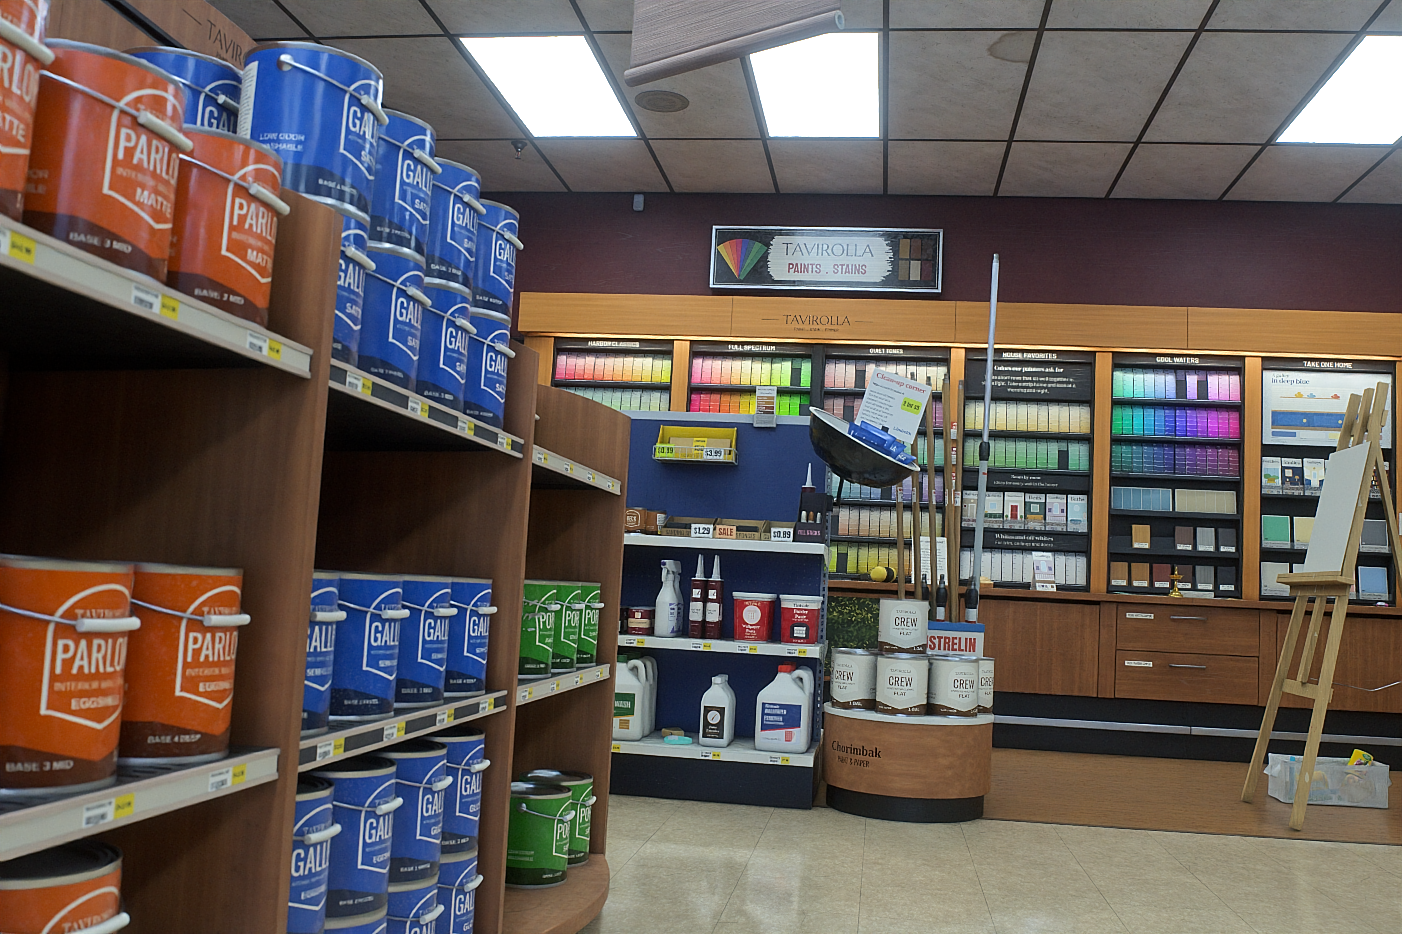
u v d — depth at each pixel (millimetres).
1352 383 6289
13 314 1161
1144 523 6434
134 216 1037
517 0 4779
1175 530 6357
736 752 4120
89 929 984
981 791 4049
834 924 2688
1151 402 6417
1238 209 6644
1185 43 4811
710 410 6749
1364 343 6146
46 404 1388
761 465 4622
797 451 4609
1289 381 6334
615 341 6841
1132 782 5070
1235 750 5903
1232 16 4559
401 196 1650
